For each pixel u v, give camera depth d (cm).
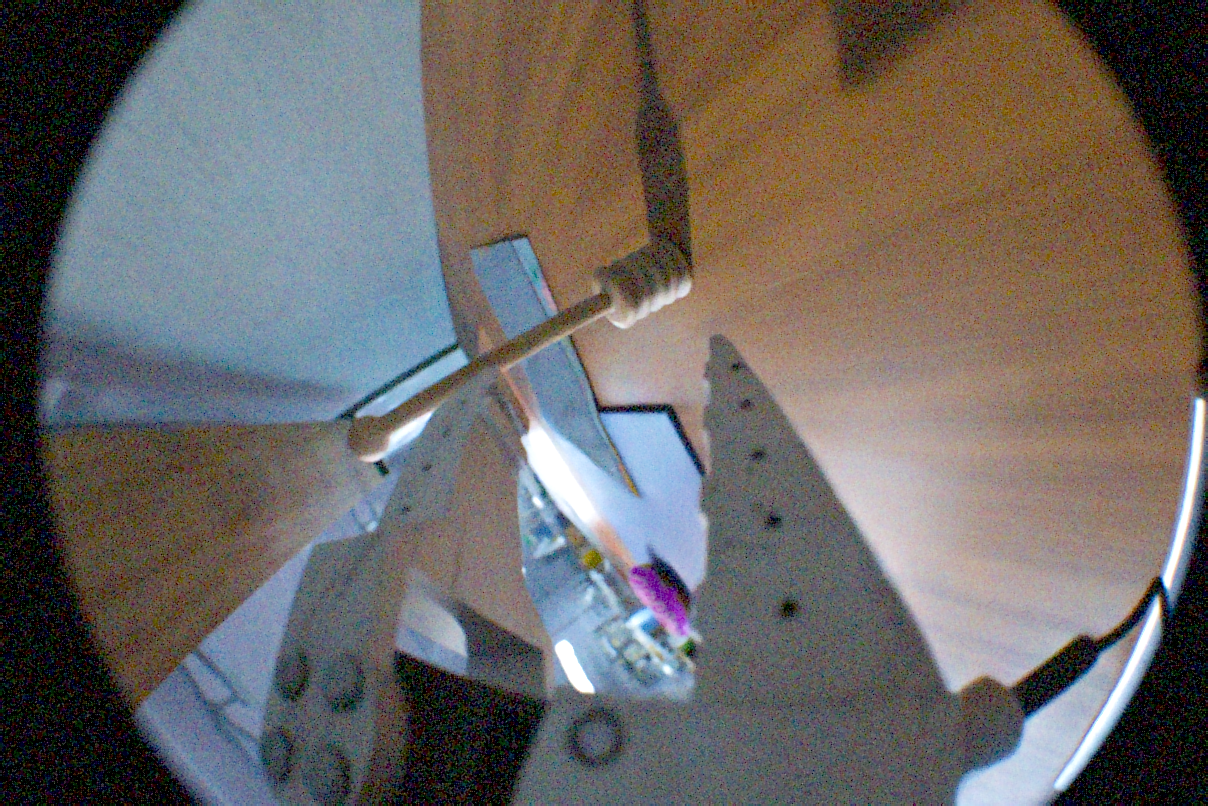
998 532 6.6
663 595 38.5
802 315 9.3
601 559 1451.4
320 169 25.6
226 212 20.6
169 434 28.9
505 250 25.8
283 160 21.3
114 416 23.2
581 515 87.2
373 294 59.1
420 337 106.2
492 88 14.9
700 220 10.4
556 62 10.6
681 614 38.0
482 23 12.0
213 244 22.1
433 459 6.7
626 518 42.1
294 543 47.9
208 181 16.5
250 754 164.4
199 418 44.8
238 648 246.9
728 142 8.0
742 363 6.4
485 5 11.0
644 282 11.2
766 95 6.4
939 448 7.4
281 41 11.8
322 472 73.5
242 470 43.4
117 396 22.0
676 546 31.1
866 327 7.8
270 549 40.7
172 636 16.1
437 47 16.7
